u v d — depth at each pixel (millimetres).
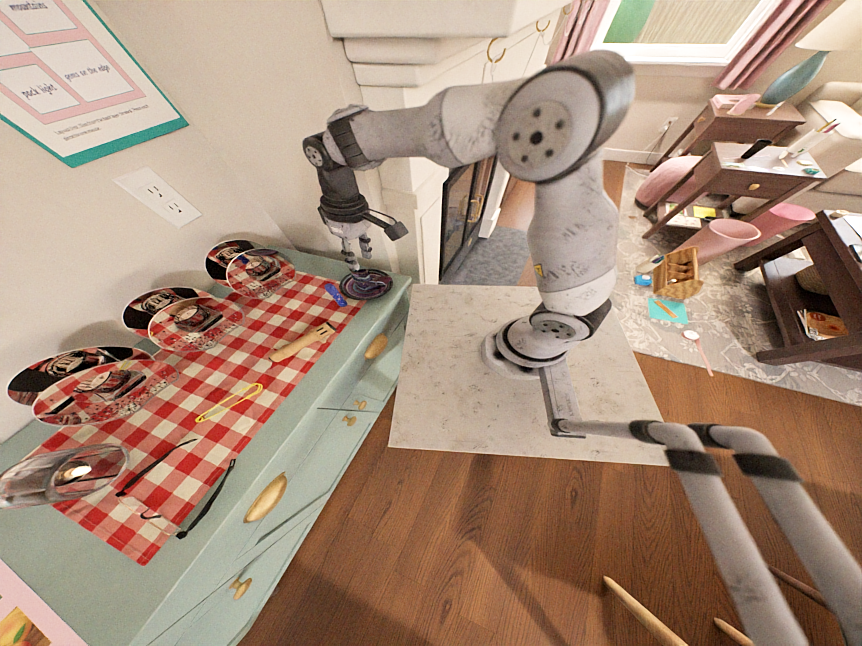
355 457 1034
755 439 154
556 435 328
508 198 2132
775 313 1233
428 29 244
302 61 303
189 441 389
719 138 1698
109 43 335
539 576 815
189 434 395
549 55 1958
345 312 526
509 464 1000
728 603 767
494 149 164
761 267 1408
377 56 291
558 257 201
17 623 283
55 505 347
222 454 377
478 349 494
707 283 1499
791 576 795
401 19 244
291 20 270
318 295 557
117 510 341
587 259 196
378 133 207
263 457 373
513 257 1696
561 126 130
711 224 1465
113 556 314
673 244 1710
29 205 337
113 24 334
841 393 1106
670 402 1117
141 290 484
